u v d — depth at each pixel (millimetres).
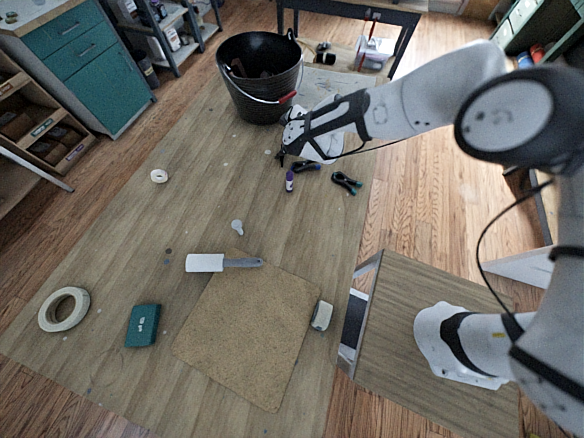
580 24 1549
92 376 513
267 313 575
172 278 619
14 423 1107
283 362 525
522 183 284
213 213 717
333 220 706
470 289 594
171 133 887
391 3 1602
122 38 2266
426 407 478
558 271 254
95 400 493
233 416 481
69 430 1096
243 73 875
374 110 371
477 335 382
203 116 934
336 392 1173
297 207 728
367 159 826
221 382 507
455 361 441
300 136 491
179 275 623
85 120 1876
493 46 265
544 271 1241
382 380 500
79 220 1645
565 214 242
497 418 469
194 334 552
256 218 709
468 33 2995
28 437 1083
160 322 567
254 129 899
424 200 1737
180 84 2430
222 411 485
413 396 487
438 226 1632
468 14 3176
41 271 1467
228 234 682
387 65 2200
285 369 519
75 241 1567
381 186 1798
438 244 1566
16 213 1671
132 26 2118
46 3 1366
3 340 546
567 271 242
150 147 1991
